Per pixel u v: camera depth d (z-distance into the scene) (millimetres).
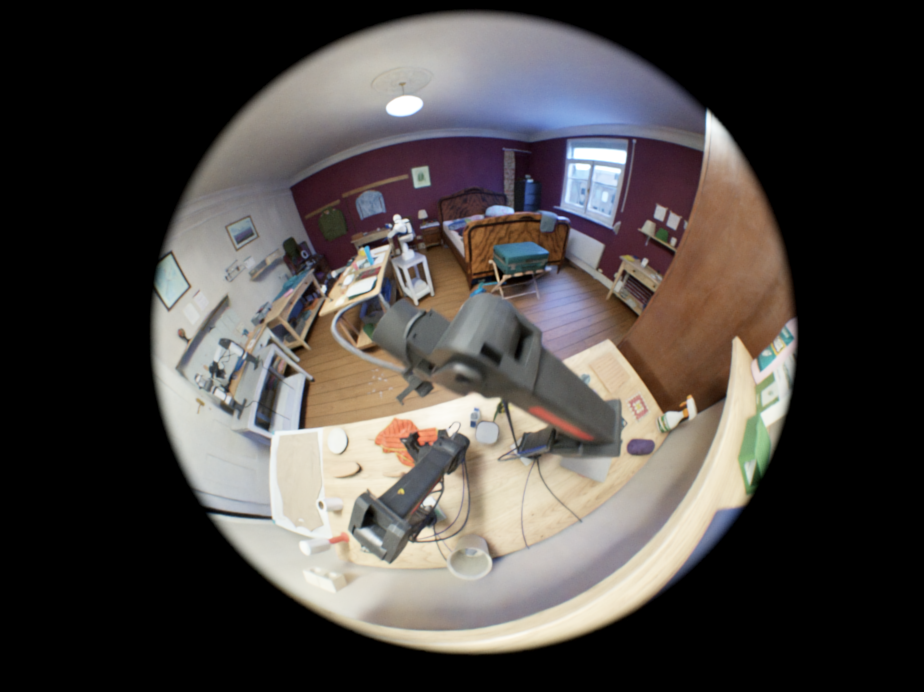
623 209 1601
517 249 1770
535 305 2182
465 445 411
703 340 307
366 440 540
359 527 112
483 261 2169
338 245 3047
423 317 172
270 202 1170
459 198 3122
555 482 417
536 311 2102
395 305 158
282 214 1575
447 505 393
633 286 1958
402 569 197
